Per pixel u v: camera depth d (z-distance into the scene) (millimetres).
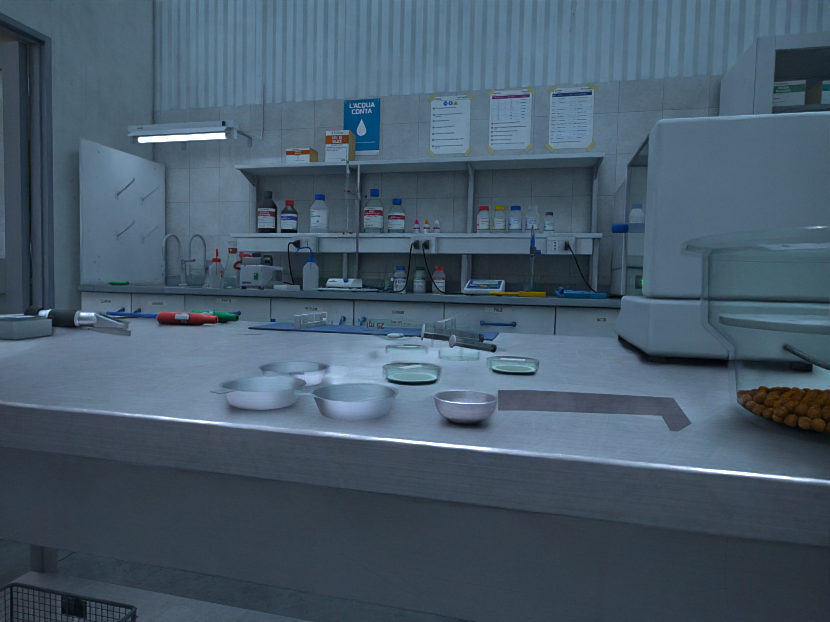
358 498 360
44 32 2459
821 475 266
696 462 282
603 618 325
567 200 2617
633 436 328
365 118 2843
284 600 1542
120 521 408
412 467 308
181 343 744
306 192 2946
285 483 373
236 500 383
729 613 308
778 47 1977
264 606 1511
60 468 420
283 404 381
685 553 312
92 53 2720
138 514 404
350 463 317
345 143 2703
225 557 387
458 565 346
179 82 3107
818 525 260
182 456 345
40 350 643
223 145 3055
